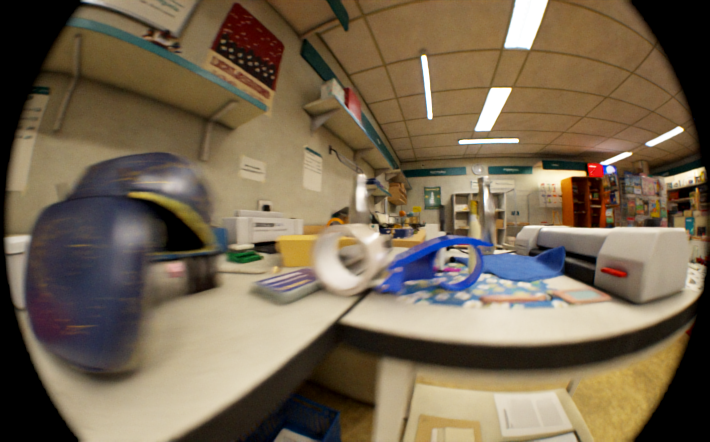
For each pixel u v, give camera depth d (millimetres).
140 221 68
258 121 793
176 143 462
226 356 95
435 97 1982
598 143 1826
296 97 1032
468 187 3962
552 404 318
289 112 990
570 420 208
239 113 562
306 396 761
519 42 943
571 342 79
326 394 788
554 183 2911
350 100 1318
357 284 217
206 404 54
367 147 1798
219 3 419
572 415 221
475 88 1673
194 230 176
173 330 104
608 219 1447
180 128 466
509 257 390
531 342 97
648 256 61
